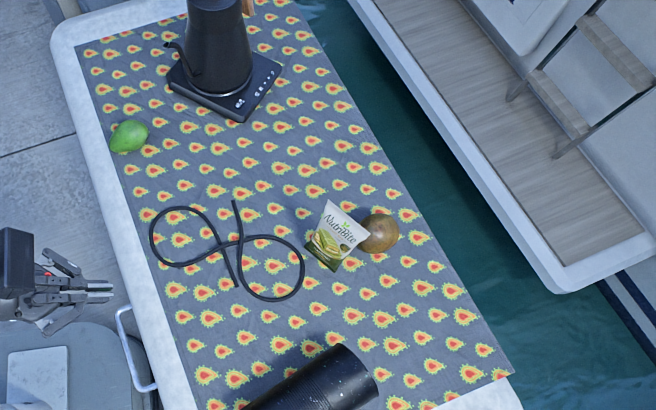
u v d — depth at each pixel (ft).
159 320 2.227
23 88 5.226
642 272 5.242
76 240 4.543
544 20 4.790
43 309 1.645
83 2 4.907
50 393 3.056
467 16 5.942
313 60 2.784
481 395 2.082
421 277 2.283
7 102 5.159
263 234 2.378
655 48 3.920
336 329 2.196
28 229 4.593
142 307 2.271
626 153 4.699
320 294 2.259
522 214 4.971
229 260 2.329
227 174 2.509
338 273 2.297
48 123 5.049
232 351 2.166
